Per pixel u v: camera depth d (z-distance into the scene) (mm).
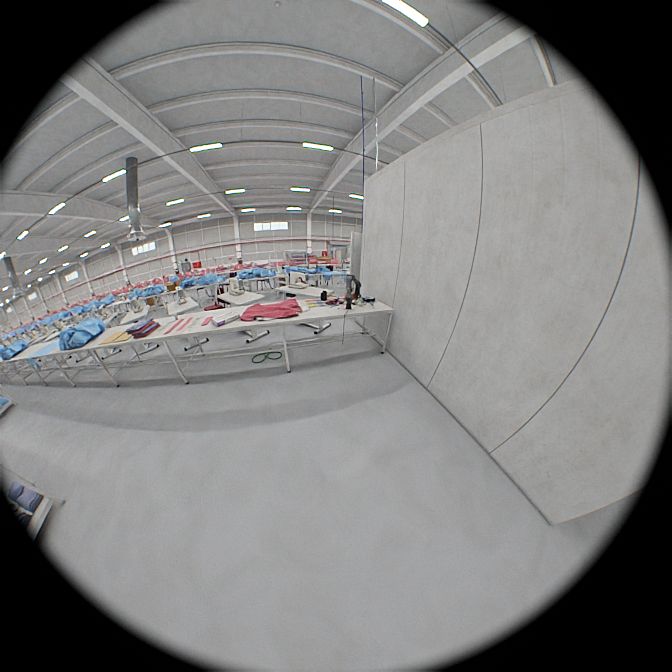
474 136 487
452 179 858
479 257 885
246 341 2573
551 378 421
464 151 631
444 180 933
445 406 1336
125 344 1099
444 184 952
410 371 1904
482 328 957
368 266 2618
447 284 1251
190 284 4203
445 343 1353
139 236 4845
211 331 1421
